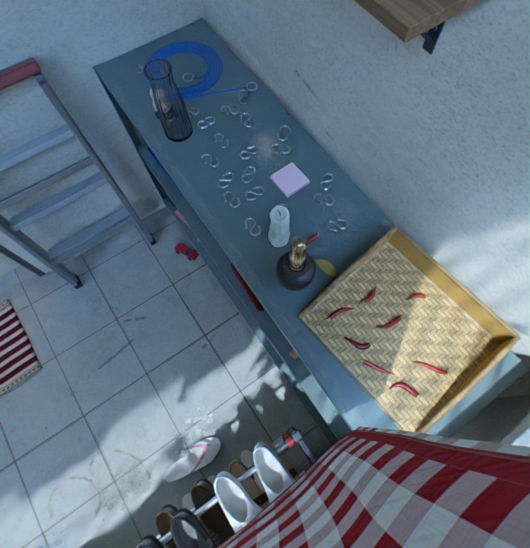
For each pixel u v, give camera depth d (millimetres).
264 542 412
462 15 540
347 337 835
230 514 952
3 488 1464
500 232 700
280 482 979
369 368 809
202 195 982
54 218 1572
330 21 774
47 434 1538
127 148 1513
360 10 692
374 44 708
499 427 848
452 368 809
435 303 864
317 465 549
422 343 829
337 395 792
